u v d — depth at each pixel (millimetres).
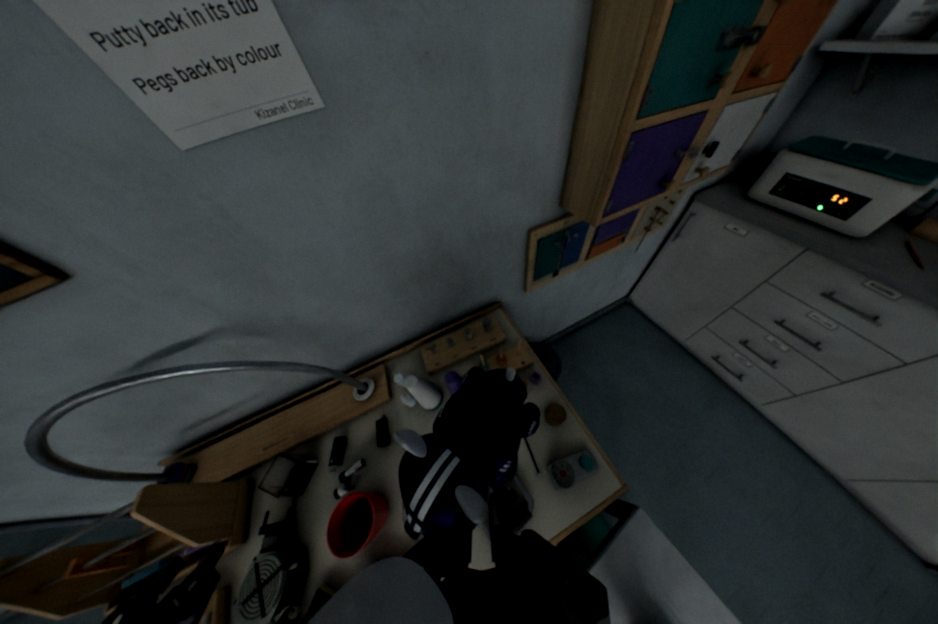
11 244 242
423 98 344
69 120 209
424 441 222
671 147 473
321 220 402
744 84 431
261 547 447
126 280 327
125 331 373
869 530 761
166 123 245
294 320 523
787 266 776
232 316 448
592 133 453
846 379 729
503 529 139
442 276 641
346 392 677
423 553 122
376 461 567
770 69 393
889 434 665
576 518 448
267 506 531
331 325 585
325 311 546
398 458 565
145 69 212
